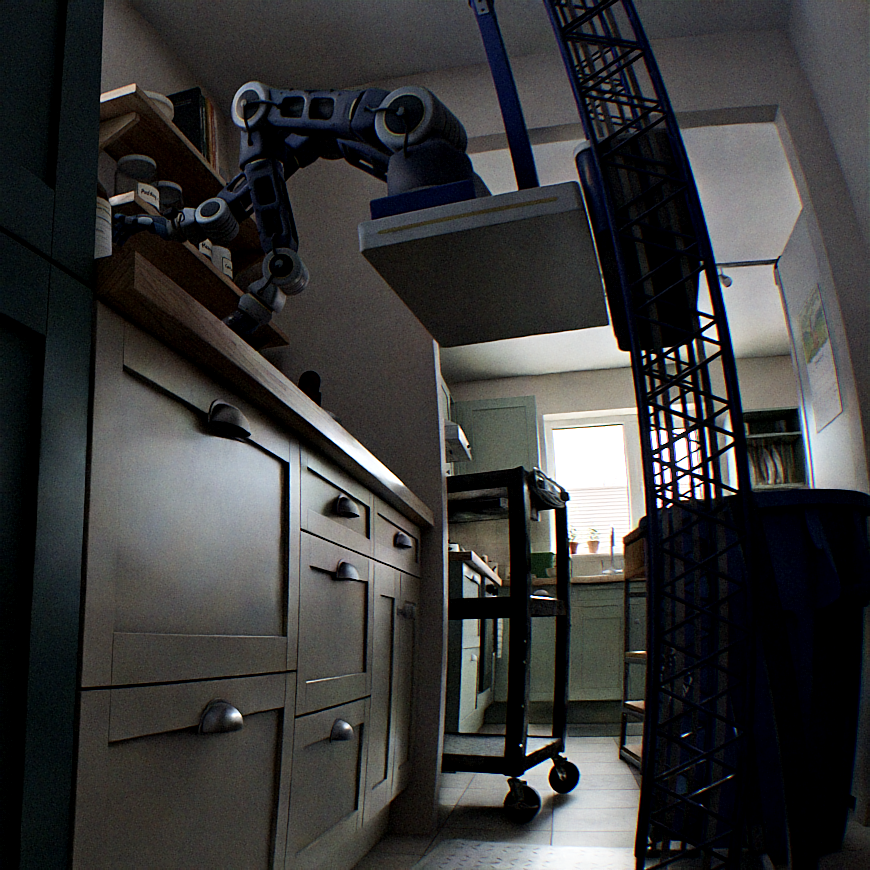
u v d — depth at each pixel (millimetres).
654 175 740
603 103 830
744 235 2832
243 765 1019
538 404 5123
